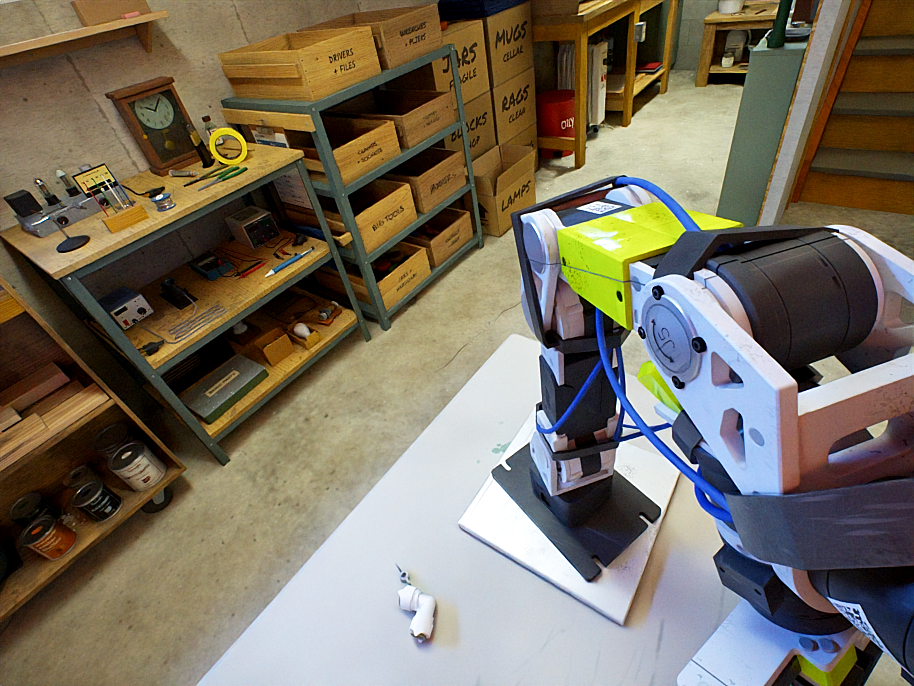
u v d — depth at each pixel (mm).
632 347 1804
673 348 182
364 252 1875
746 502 165
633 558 531
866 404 151
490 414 736
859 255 167
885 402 152
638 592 515
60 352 1425
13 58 1330
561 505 538
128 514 1428
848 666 215
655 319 189
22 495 1457
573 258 275
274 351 1811
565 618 508
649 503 566
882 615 141
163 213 1312
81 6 1371
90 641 1292
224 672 521
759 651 221
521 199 2645
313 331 1923
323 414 1799
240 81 1722
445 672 488
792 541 145
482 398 764
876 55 2219
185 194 1404
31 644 1312
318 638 532
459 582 553
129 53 1542
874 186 2173
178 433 1847
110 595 1384
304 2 1946
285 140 1650
